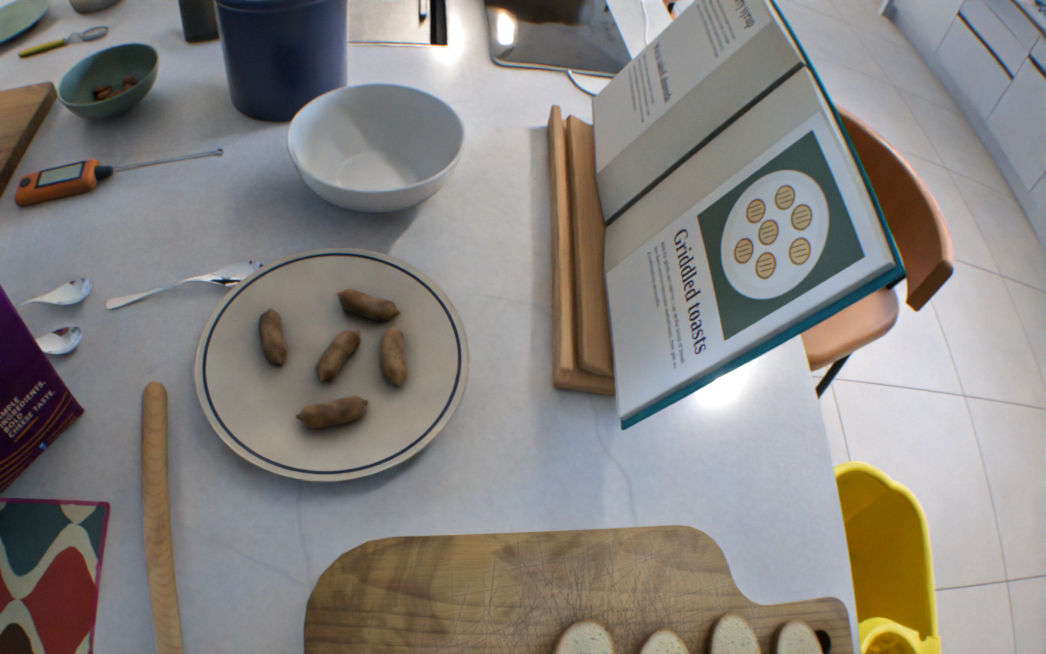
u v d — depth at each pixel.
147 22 0.728
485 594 0.454
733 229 0.422
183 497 0.486
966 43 2.209
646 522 0.498
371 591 0.451
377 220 0.592
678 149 0.499
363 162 0.610
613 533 0.475
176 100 0.656
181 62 0.686
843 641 0.450
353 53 0.696
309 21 0.531
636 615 0.453
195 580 0.464
